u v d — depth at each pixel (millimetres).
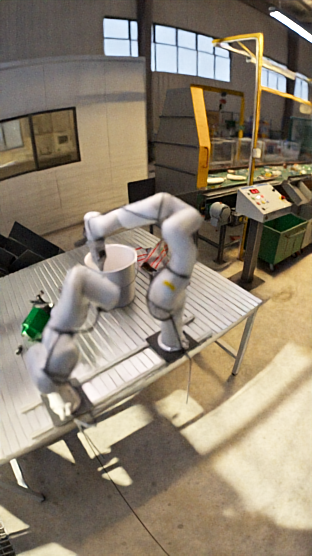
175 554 896
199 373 1905
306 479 1178
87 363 1106
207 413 1633
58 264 1780
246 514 1062
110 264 1492
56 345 663
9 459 757
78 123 3295
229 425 1551
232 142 5136
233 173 3530
